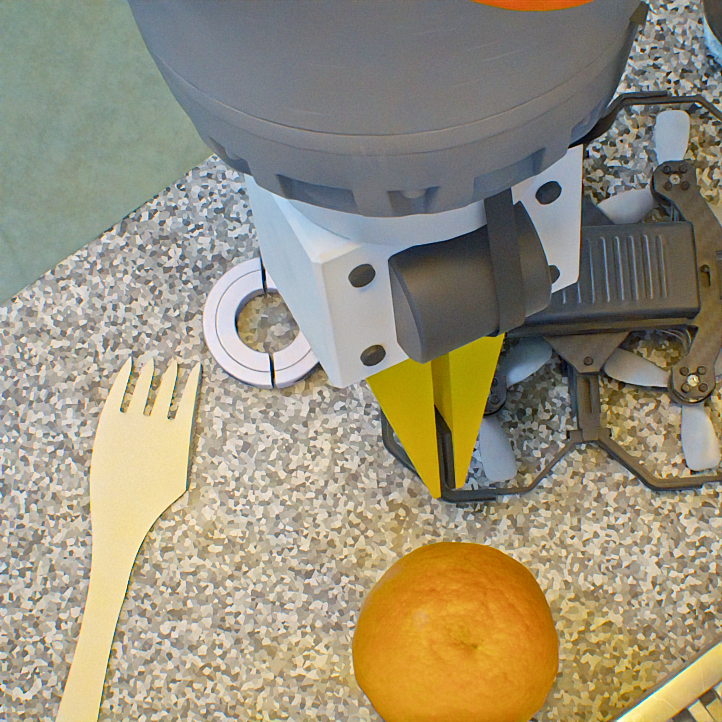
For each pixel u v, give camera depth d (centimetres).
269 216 40.0
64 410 67.6
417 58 29.1
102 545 66.5
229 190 69.1
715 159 68.8
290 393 67.6
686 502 66.5
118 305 68.3
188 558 66.5
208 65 31.0
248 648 65.9
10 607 66.3
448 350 39.6
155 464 67.0
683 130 67.6
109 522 66.6
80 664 65.7
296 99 30.5
